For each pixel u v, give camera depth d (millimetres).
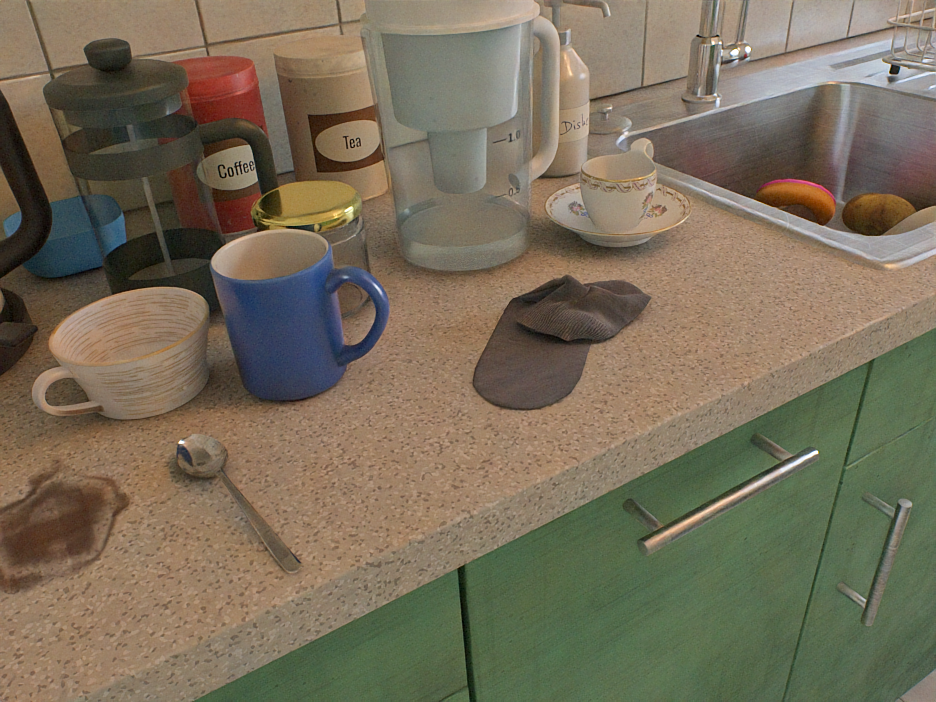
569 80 822
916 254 672
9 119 602
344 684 491
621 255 710
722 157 1087
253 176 780
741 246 712
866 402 694
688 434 529
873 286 639
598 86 1116
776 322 601
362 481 476
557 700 640
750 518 676
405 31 582
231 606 402
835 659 950
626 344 587
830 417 671
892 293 628
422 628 507
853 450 723
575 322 580
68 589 418
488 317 631
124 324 590
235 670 406
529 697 615
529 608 561
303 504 462
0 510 471
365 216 817
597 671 654
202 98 722
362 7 895
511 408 529
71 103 547
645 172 738
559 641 602
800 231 722
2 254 632
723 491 632
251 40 850
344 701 498
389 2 582
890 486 805
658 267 687
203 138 618
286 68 784
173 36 808
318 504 461
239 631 396
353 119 805
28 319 638
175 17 801
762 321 603
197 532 448
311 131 807
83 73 577
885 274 654
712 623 728
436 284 683
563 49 823
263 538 435
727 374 548
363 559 424
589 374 557
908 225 846
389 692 519
